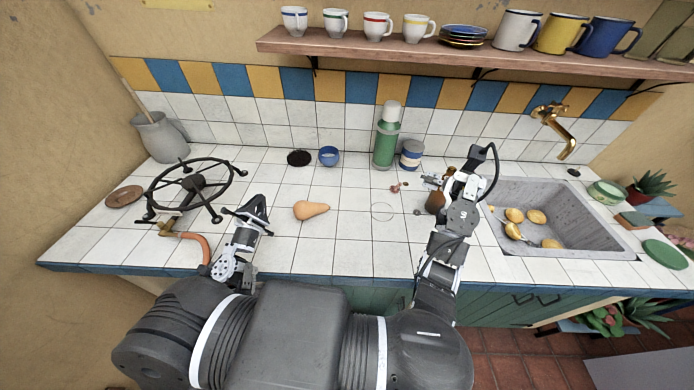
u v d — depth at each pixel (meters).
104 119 0.734
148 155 0.901
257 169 0.869
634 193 0.972
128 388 0.864
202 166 0.862
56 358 0.639
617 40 0.537
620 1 0.591
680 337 1.316
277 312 0.233
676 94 0.768
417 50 0.522
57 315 0.637
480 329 1.295
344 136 0.928
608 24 0.524
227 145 0.966
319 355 0.209
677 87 0.751
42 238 0.597
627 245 0.703
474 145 0.485
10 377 0.549
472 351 1.217
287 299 0.243
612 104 0.793
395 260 0.628
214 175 0.830
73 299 0.674
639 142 0.918
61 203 0.634
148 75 0.758
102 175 0.737
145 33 0.673
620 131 0.873
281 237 0.660
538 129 0.876
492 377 1.142
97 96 0.709
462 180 0.455
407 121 0.865
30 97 0.561
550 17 0.544
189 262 0.591
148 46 0.700
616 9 0.604
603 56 0.563
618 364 1.048
